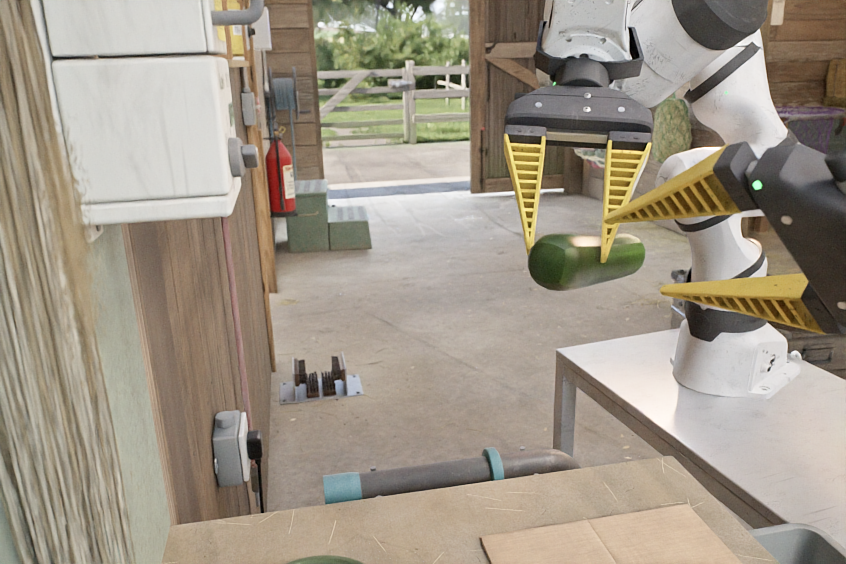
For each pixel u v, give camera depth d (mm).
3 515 319
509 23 6499
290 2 5898
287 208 4315
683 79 719
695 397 1110
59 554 329
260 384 2312
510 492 711
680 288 534
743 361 1094
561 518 668
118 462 377
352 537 650
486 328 3531
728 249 1049
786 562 737
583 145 633
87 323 335
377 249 5080
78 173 425
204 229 1244
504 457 787
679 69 702
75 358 327
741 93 1025
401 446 2470
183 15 410
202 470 988
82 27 402
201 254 1179
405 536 649
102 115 418
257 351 2309
